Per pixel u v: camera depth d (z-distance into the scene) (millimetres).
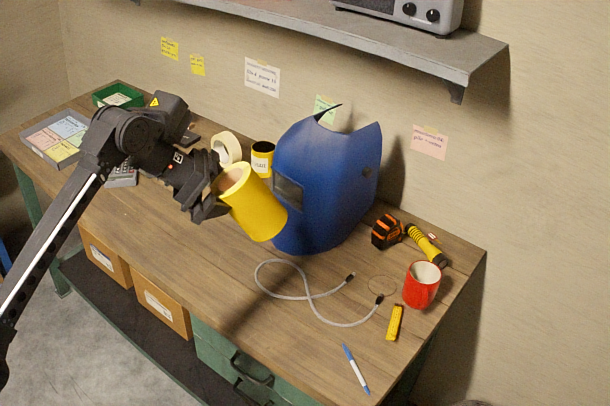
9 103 2216
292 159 1173
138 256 1260
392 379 1012
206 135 1744
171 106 724
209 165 796
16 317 580
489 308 1446
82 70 2321
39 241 597
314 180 1157
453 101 1203
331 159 1154
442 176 1341
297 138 1197
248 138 1739
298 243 1272
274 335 1094
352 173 1179
